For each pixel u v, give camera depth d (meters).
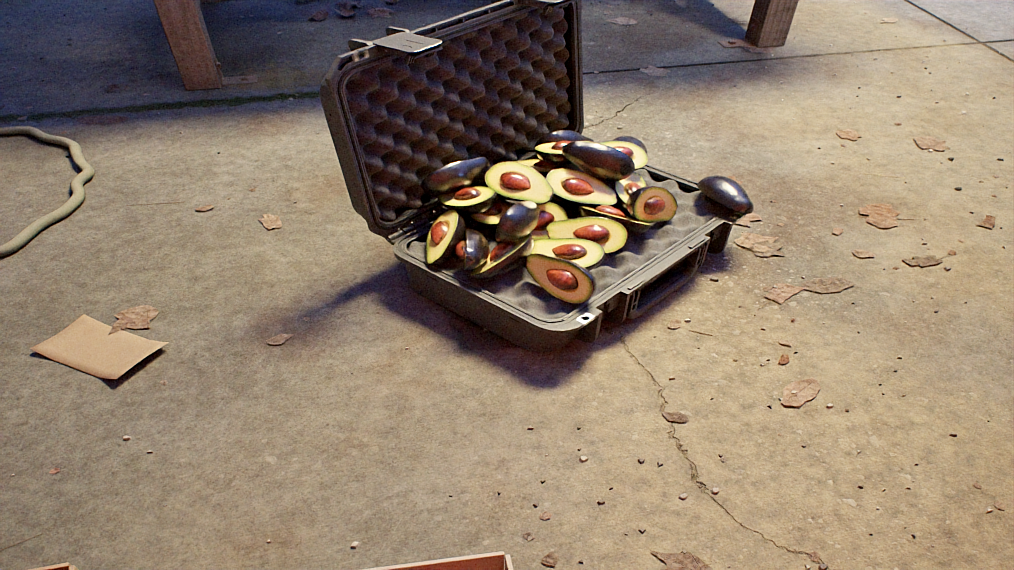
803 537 0.904
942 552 0.891
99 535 0.896
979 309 1.207
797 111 1.687
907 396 1.070
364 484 0.952
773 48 1.933
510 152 1.311
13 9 2.070
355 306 1.197
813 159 1.537
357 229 1.346
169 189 1.433
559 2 1.116
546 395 1.064
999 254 1.312
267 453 0.986
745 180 1.477
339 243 1.316
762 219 1.382
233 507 0.926
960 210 1.409
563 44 1.252
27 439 0.998
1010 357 1.129
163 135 1.581
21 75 1.777
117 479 0.954
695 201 1.296
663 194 1.189
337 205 1.400
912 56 1.906
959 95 1.752
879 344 1.146
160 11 1.578
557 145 1.249
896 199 1.434
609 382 1.083
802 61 1.878
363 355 1.118
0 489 0.941
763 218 1.384
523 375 1.092
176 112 1.654
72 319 1.168
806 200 1.428
